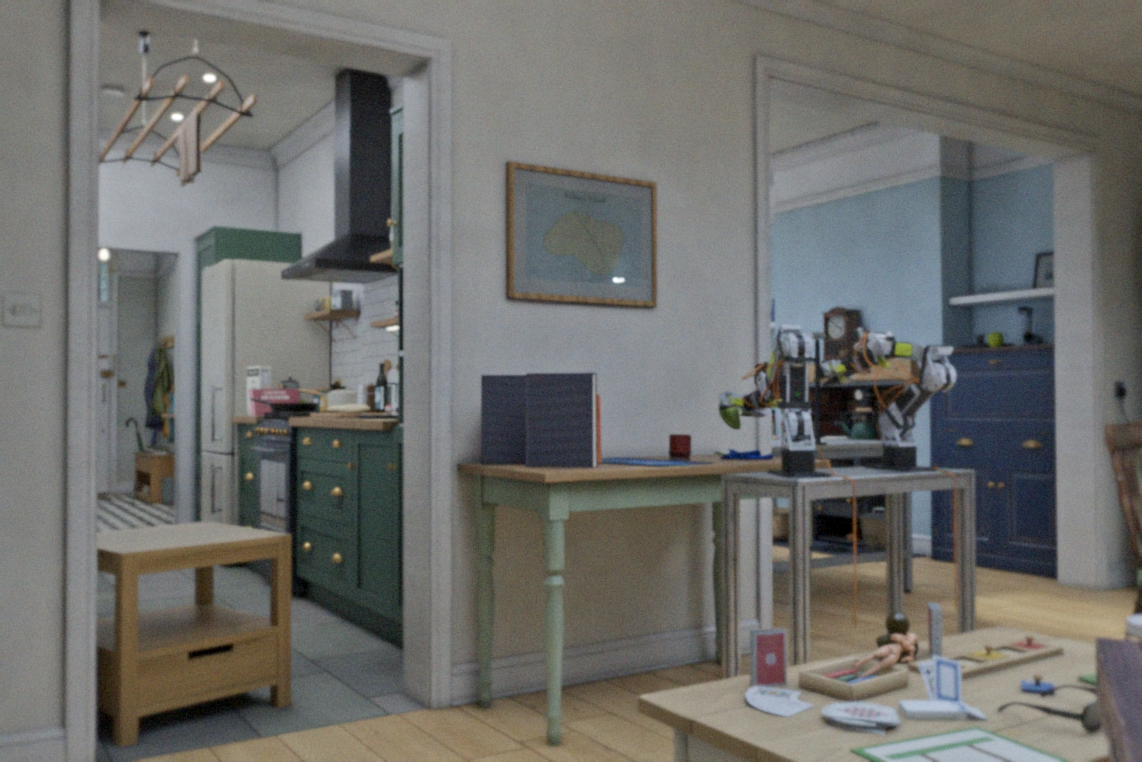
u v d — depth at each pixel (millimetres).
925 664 1581
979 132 4895
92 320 2711
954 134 4930
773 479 2849
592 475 2890
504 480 3090
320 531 4747
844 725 1455
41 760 2626
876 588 5306
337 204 5583
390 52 3198
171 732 2998
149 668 2935
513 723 3073
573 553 3530
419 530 3294
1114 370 5357
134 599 2903
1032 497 5708
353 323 6033
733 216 3952
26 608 2630
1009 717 1508
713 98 3909
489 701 3229
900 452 3185
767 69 4044
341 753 2812
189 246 7079
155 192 6966
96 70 2729
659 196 3760
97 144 2739
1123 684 606
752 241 4003
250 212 7309
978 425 6006
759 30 4043
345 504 4488
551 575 2872
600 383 3603
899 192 6667
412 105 3371
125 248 6856
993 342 5955
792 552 2785
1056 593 5155
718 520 3752
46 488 2659
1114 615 4612
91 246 2713
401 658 3867
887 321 6742
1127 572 5356
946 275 6415
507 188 3404
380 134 5527
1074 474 5332
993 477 5918
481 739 2928
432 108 3257
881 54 4427
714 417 3882
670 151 3791
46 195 2672
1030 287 6191
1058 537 5412
